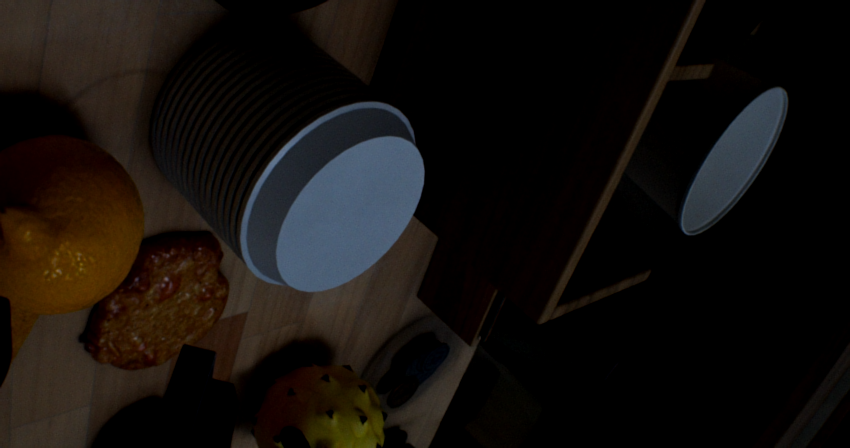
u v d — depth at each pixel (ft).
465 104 1.258
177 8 1.056
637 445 6.701
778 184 5.588
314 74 1.069
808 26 5.248
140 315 1.290
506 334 7.434
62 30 0.963
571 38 1.118
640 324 5.491
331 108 1.022
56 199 0.874
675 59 1.038
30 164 0.885
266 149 1.007
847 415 5.622
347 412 1.578
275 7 1.091
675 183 1.428
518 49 1.178
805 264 5.545
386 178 1.091
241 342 1.556
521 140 1.201
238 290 1.465
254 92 1.047
